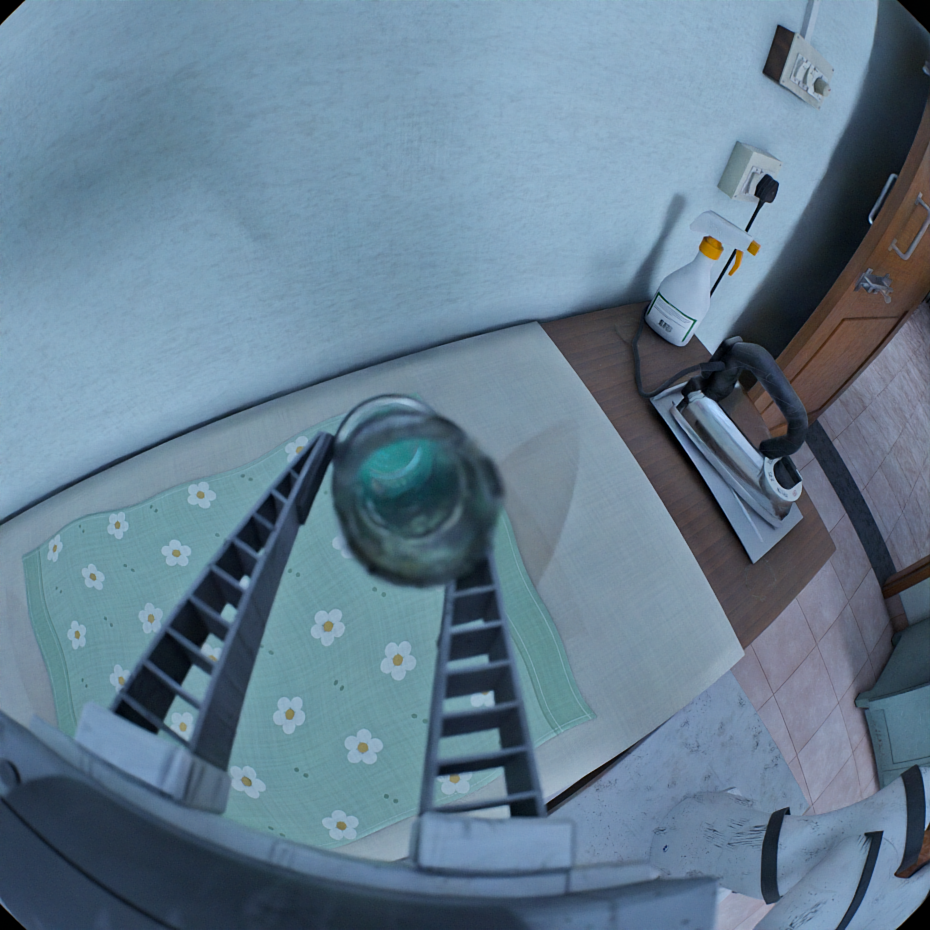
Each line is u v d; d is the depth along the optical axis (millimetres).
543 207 444
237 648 84
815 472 1552
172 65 154
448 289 502
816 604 1260
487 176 381
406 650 386
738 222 592
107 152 182
